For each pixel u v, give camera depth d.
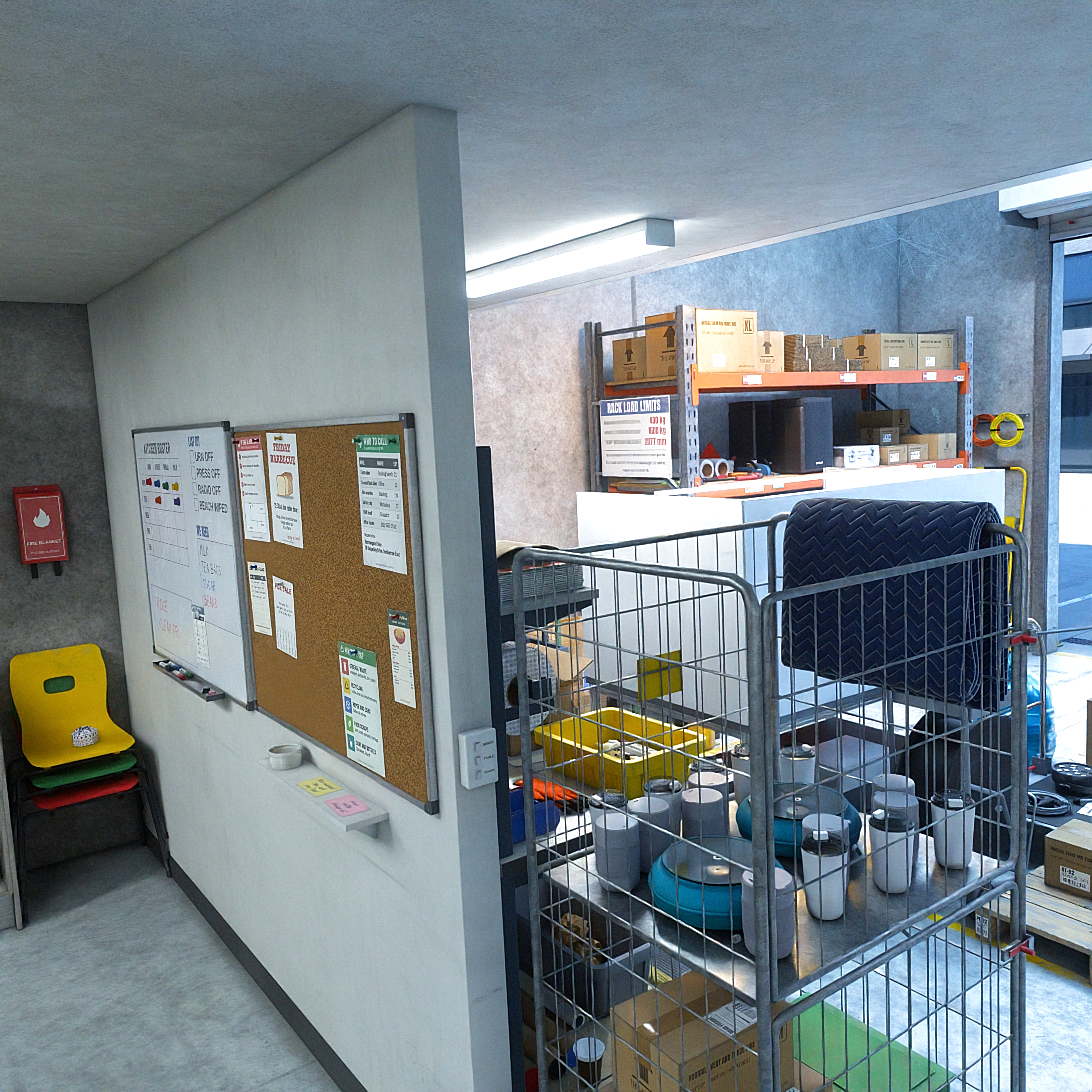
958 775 3.493
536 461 5.755
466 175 2.399
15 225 2.720
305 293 2.359
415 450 1.993
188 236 2.960
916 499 3.889
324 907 2.713
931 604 2.004
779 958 1.678
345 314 2.192
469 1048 2.092
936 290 7.453
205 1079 2.832
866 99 1.971
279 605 2.702
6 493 4.144
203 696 3.192
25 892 3.842
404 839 2.243
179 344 3.238
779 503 3.437
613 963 2.671
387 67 1.669
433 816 2.112
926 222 7.460
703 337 5.266
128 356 3.795
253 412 2.742
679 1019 1.978
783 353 5.782
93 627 4.381
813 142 2.262
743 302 6.690
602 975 2.651
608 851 1.931
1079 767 4.155
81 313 4.265
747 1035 1.942
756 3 1.486
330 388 2.303
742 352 5.467
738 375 5.401
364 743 2.332
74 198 2.452
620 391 5.930
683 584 3.629
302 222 2.326
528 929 2.893
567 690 2.869
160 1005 3.213
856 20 1.571
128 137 1.986
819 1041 2.254
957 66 1.810
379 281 2.043
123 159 2.137
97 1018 3.161
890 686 2.096
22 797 3.874
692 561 3.574
